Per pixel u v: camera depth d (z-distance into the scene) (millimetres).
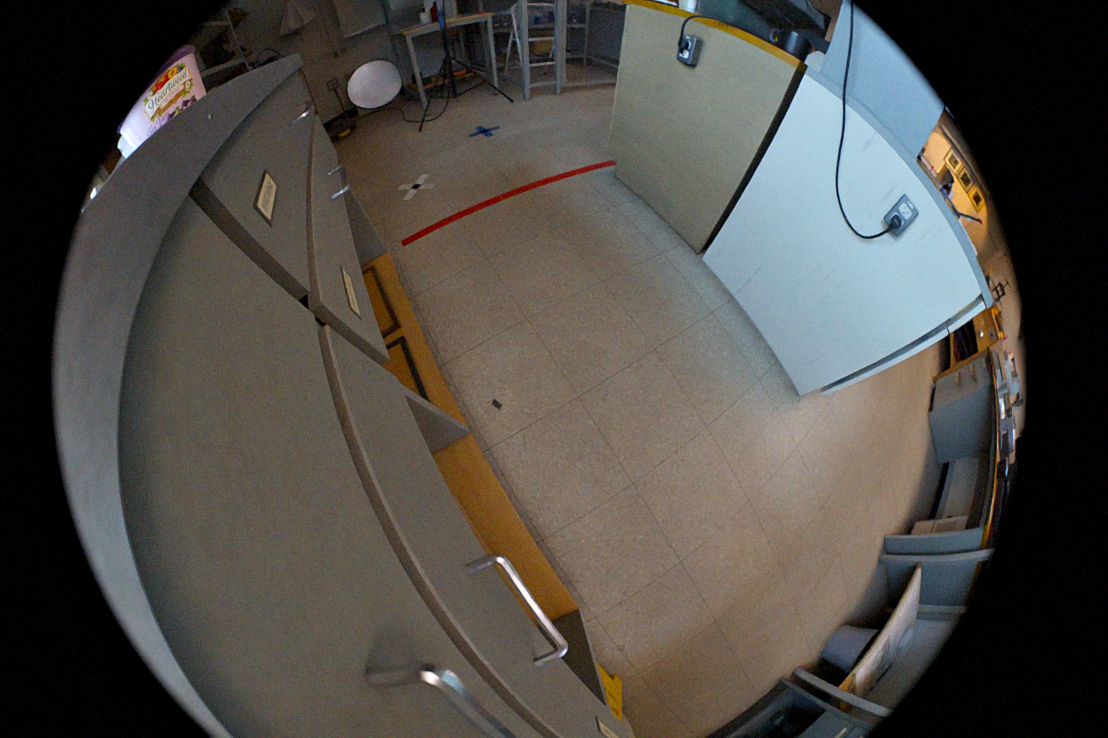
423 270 1054
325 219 294
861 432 813
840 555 654
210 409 62
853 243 438
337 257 296
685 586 704
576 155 1283
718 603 672
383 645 78
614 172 1235
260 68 83
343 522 113
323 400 153
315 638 53
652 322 971
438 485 275
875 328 471
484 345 952
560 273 1034
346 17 692
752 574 692
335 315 234
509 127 1403
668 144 833
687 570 721
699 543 746
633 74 698
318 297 212
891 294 379
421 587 146
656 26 447
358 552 109
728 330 962
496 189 1193
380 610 94
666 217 1100
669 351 938
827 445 811
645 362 927
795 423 847
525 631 217
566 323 972
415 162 1312
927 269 229
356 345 286
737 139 586
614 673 612
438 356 943
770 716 350
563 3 840
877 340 476
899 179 195
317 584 73
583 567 741
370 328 321
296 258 182
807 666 475
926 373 881
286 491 87
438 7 721
